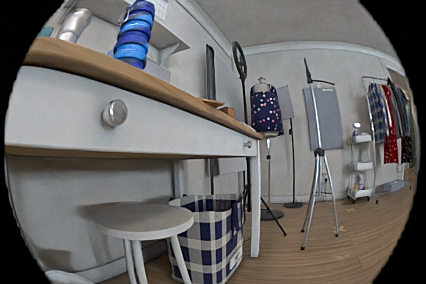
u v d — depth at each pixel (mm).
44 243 364
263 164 2501
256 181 1029
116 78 211
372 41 1341
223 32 2178
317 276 615
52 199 494
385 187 1402
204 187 1717
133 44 260
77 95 170
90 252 614
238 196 1073
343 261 642
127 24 259
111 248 743
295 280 649
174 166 1261
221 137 570
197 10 1662
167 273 826
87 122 187
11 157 266
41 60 96
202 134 461
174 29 1356
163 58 1175
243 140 790
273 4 1488
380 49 1372
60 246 457
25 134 98
